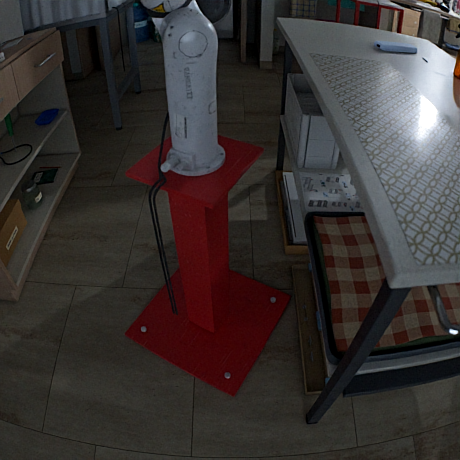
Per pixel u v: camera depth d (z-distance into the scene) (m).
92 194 1.670
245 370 1.046
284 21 1.244
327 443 0.871
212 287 0.975
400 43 1.061
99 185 1.720
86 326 1.154
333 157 1.234
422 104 0.710
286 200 1.597
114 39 3.204
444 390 0.947
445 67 0.990
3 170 1.228
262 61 2.829
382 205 0.453
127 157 1.893
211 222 0.826
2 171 1.223
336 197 1.150
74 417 0.907
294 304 1.236
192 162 0.704
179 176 0.719
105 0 1.539
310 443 0.875
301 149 1.214
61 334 1.122
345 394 0.704
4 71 0.955
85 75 2.875
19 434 0.826
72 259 1.373
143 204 1.613
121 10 1.851
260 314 1.195
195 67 0.576
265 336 1.133
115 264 1.361
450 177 0.505
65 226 1.511
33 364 1.023
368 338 0.542
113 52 3.212
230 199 1.636
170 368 1.059
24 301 1.210
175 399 0.983
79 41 2.622
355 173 0.514
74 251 1.405
